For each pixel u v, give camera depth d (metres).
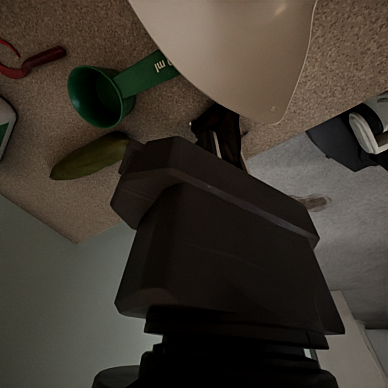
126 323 0.444
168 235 0.053
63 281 0.377
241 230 0.068
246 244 0.065
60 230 0.395
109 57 0.174
